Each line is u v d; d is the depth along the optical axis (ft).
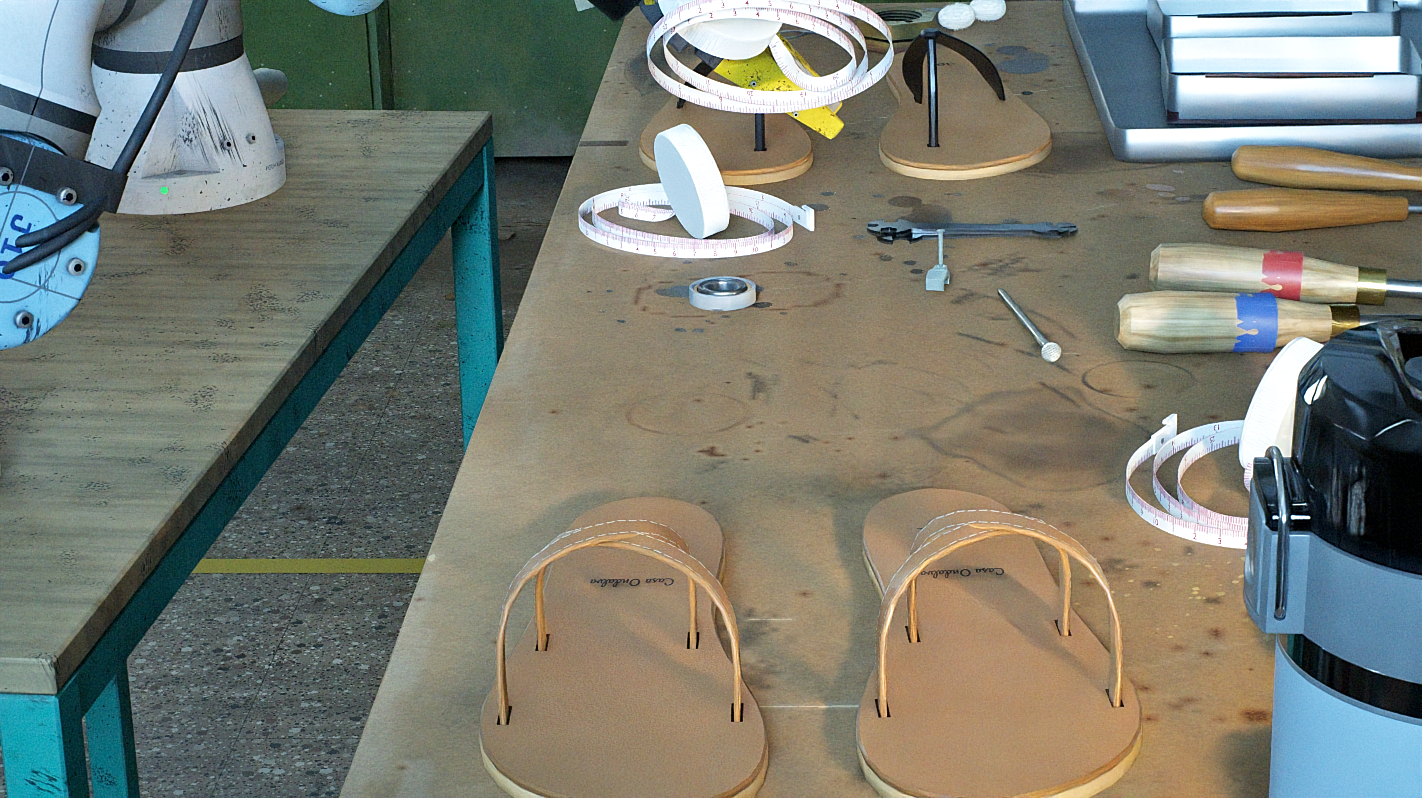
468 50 15.701
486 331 6.784
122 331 5.365
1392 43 5.810
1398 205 5.006
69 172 4.159
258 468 5.028
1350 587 1.883
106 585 4.323
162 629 10.931
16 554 4.437
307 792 9.727
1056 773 3.202
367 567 11.396
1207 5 6.291
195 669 10.609
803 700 3.441
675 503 3.927
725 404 4.339
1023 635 3.524
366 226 5.915
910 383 4.399
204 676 10.554
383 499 12.031
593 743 3.296
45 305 4.191
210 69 6.032
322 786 9.763
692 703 3.381
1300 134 5.385
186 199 6.023
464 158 6.445
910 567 3.353
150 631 10.918
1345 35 6.008
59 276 4.194
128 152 4.223
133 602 4.426
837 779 3.260
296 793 9.723
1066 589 3.499
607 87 6.030
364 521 11.825
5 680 4.112
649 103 5.906
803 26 4.343
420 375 13.370
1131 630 3.592
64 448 4.835
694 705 3.376
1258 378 4.380
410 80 15.772
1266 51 5.838
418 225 6.058
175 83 6.003
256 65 15.347
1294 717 1.957
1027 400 4.321
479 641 3.612
